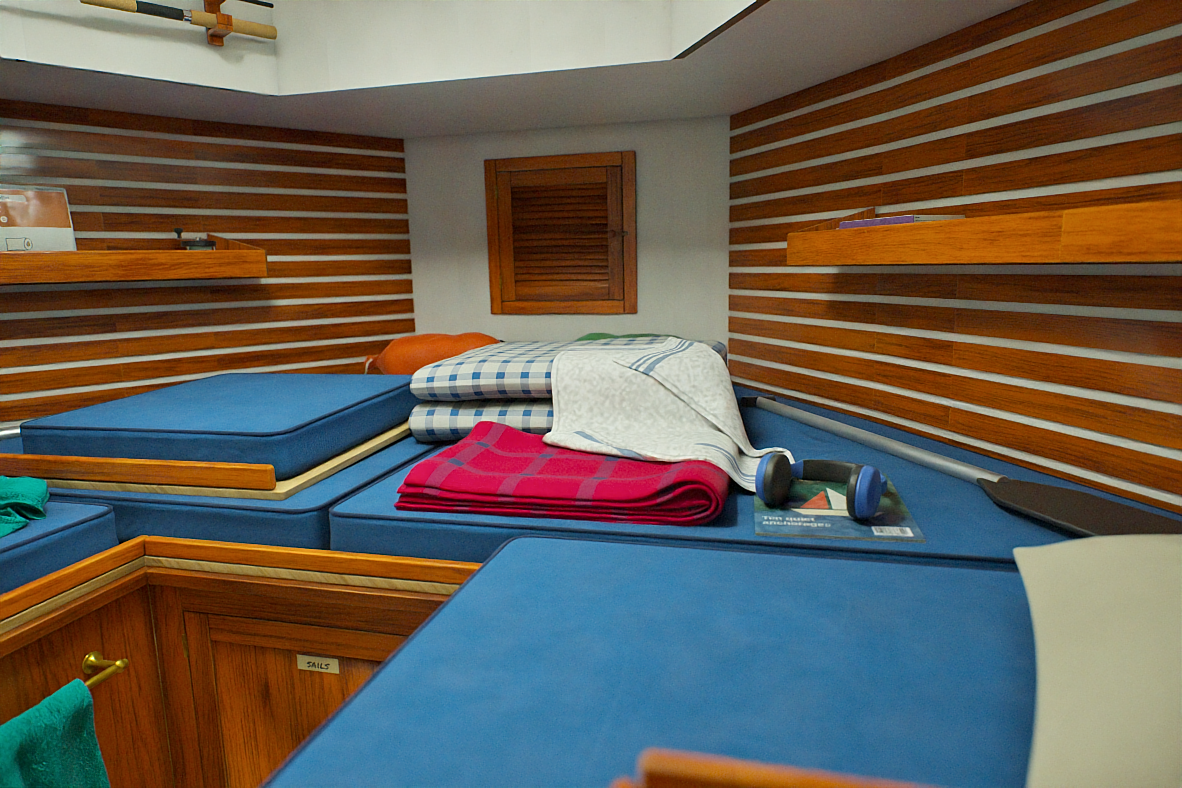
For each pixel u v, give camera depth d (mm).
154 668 1212
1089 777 419
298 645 1141
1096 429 1162
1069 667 514
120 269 1779
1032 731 546
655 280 2260
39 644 1023
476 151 2333
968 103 1361
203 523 1184
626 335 2007
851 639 685
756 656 662
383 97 1801
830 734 550
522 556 926
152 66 1525
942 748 531
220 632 1176
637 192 2229
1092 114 1133
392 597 1064
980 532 965
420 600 1053
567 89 1763
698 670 643
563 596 804
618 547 947
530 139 2283
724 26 1278
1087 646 521
